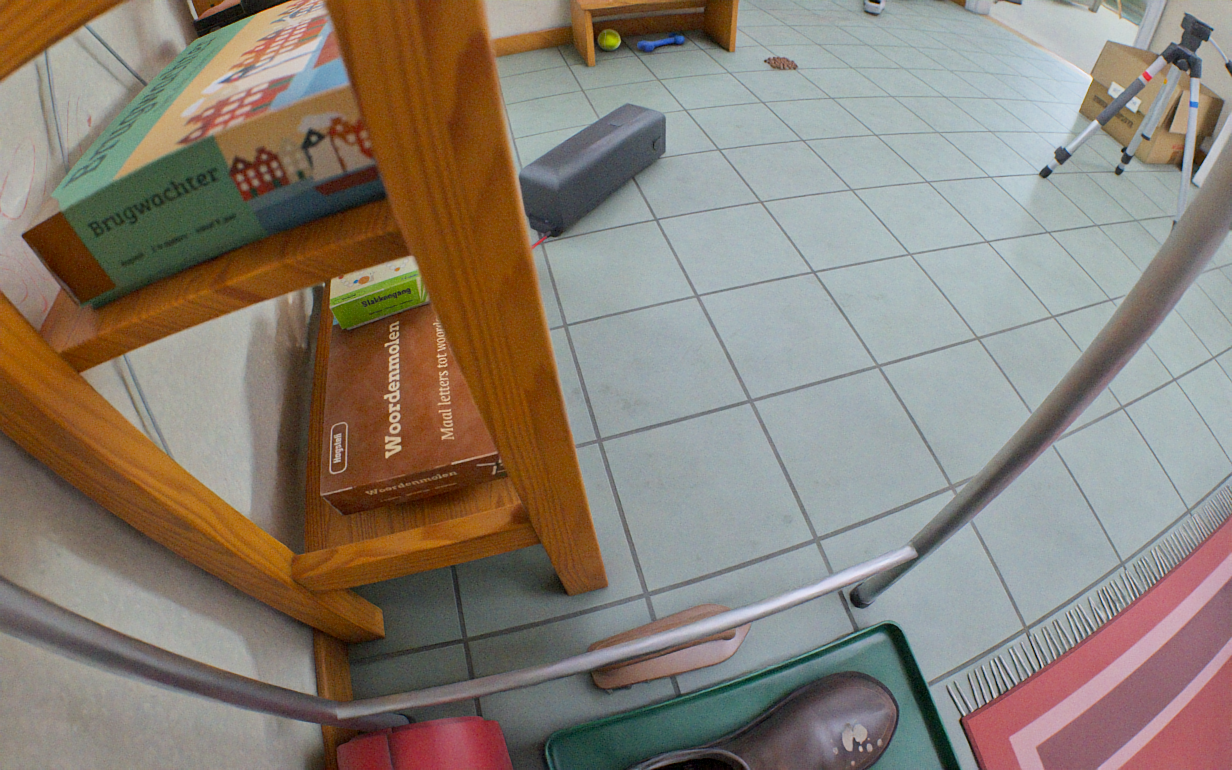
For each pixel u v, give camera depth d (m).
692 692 0.505
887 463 0.645
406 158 0.160
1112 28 2.429
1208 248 0.141
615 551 0.596
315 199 0.214
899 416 0.684
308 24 0.260
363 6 0.118
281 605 0.405
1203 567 0.508
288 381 0.586
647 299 0.815
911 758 0.444
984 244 0.893
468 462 0.447
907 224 0.921
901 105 1.229
